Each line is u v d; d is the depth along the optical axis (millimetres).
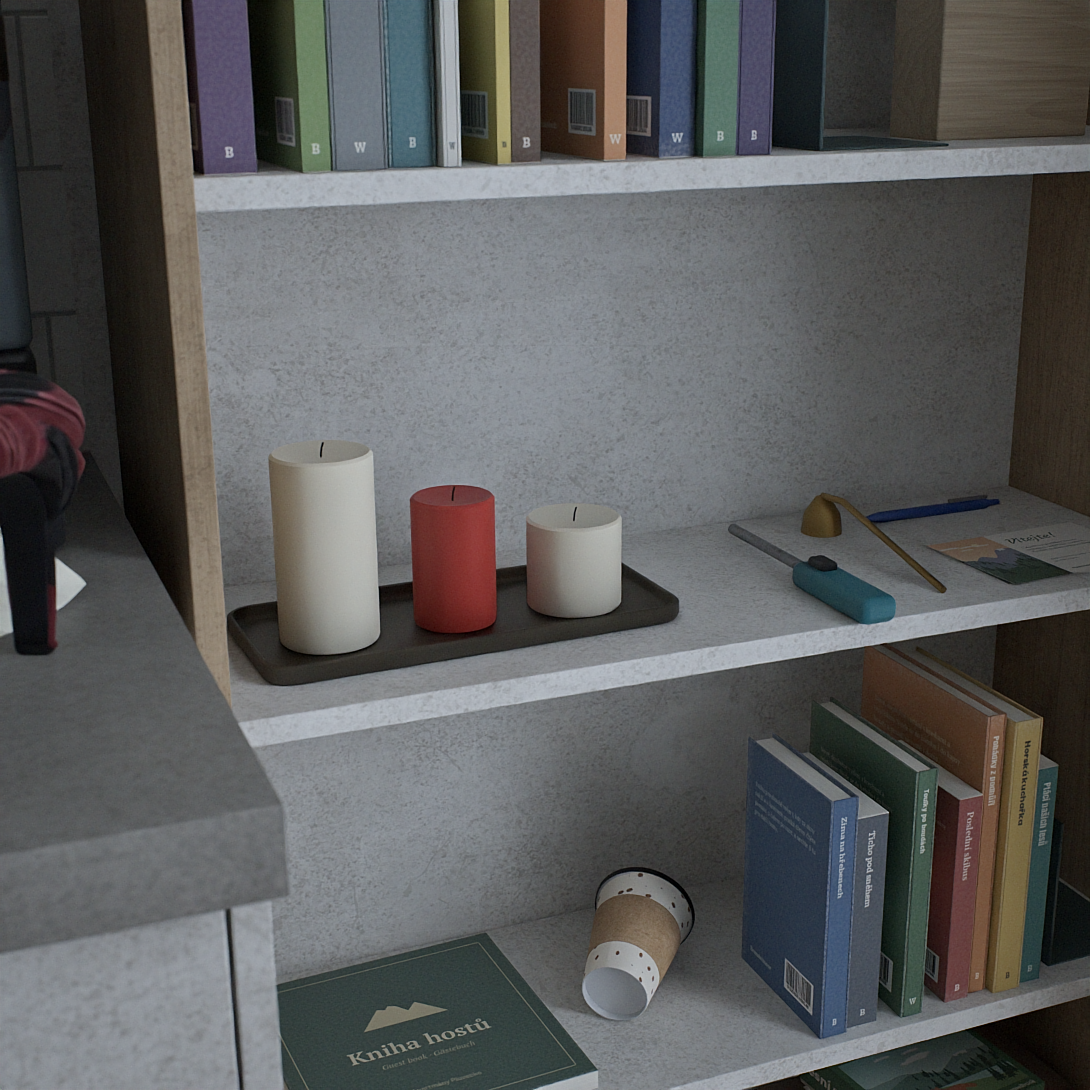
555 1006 1270
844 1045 1222
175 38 826
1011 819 1236
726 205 1278
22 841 590
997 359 1418
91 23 1021
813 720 1321
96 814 610
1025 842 1248
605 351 1273
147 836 599
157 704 712
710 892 1438
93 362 1151
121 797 624
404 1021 1225
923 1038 1251
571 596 1118
